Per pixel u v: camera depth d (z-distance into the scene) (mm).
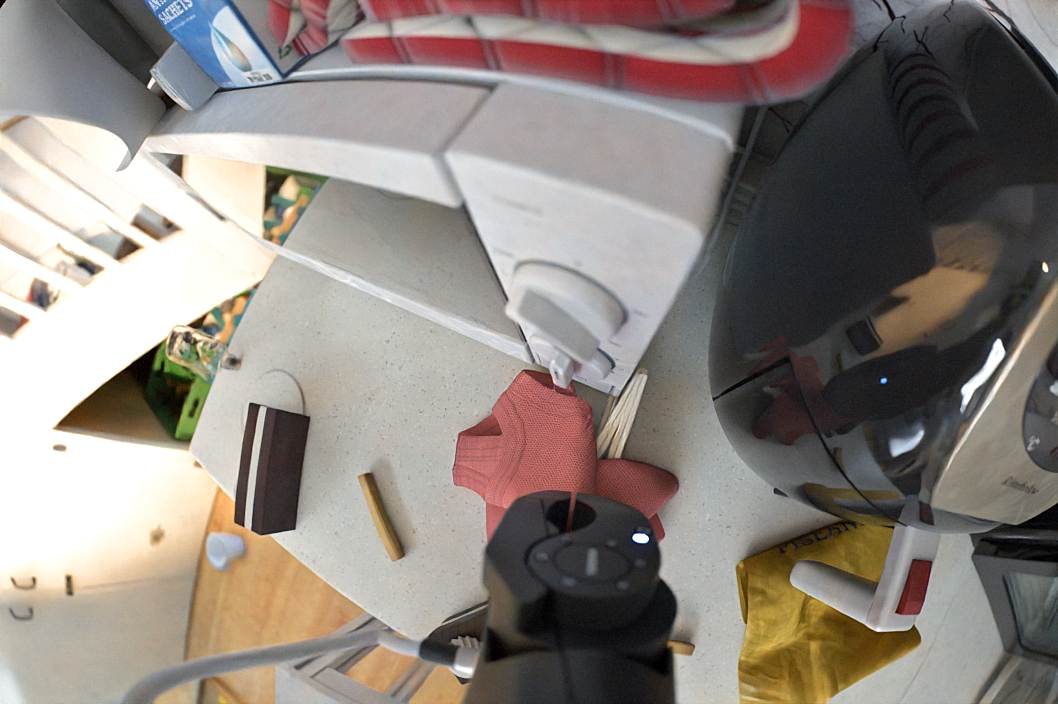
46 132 414
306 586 1183
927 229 70
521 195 100
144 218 1043
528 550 126
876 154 85
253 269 1157
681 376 322
